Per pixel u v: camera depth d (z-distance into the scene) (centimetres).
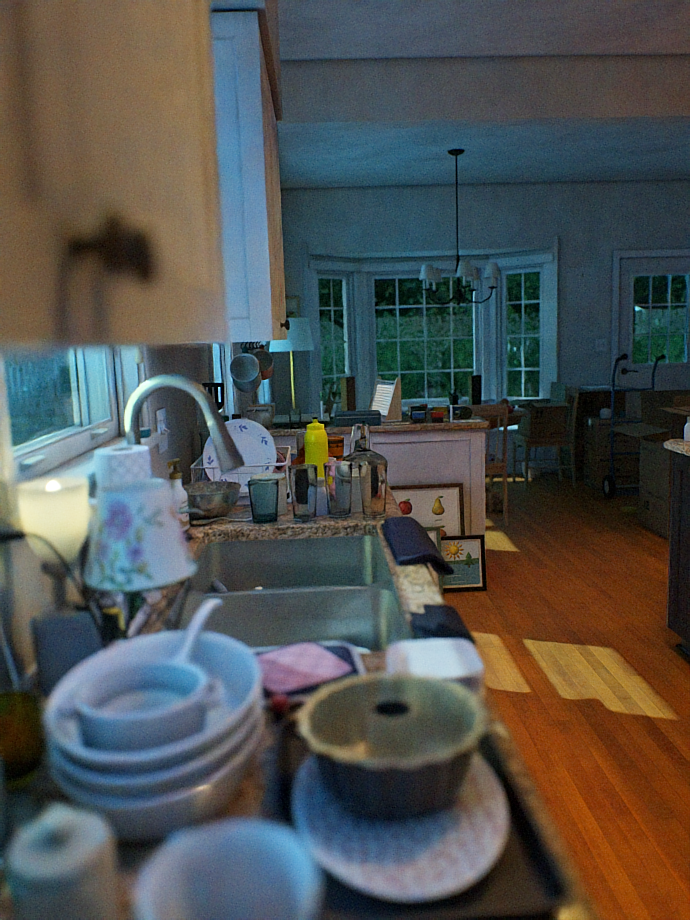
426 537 177.0
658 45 368.2
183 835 44.1
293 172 630.6
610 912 179.8
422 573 149.3
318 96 377.8
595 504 604.7
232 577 192.5
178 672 80.1
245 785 79.9
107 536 95.8
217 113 188.3
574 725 267.6
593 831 209.9
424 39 353.4
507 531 532.7
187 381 142.2
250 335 196.6
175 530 99.3
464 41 357.3
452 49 367.2
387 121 381.7
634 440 649.9
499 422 535.2
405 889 60.8
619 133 536.0
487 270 578.4
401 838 68.7
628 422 619.9
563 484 687.5
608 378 737.8
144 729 69.1
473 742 69.1
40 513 97.2
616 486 622.5
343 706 81.5
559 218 711.9
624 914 179.0
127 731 68.9
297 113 378.7
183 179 70.6
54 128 33.0
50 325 31.7
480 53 373.6
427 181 687.2
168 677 80.6
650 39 360.2
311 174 640.9
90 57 38.9
